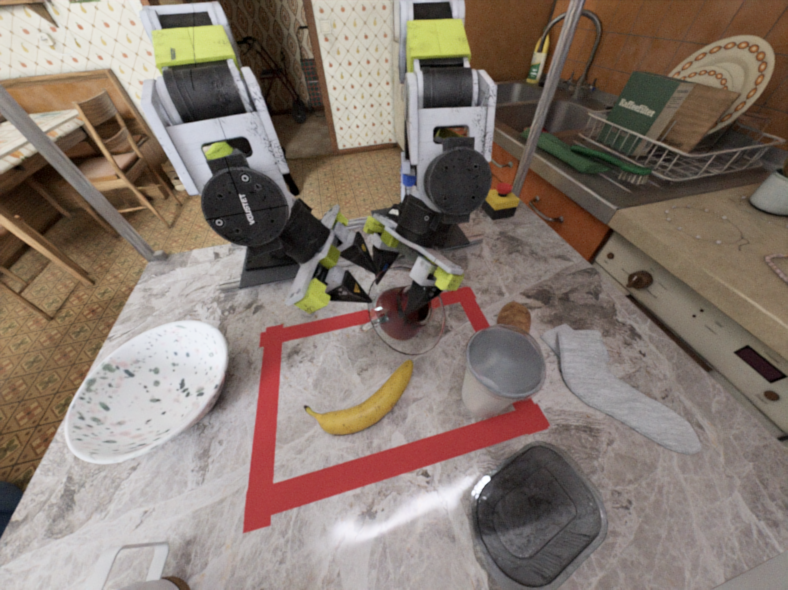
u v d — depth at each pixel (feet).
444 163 0.731
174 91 0.650
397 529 1.028
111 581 0.947
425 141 0.838
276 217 0.663
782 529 0.985
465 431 1.252
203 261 2.120
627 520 1.023
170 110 0.666
